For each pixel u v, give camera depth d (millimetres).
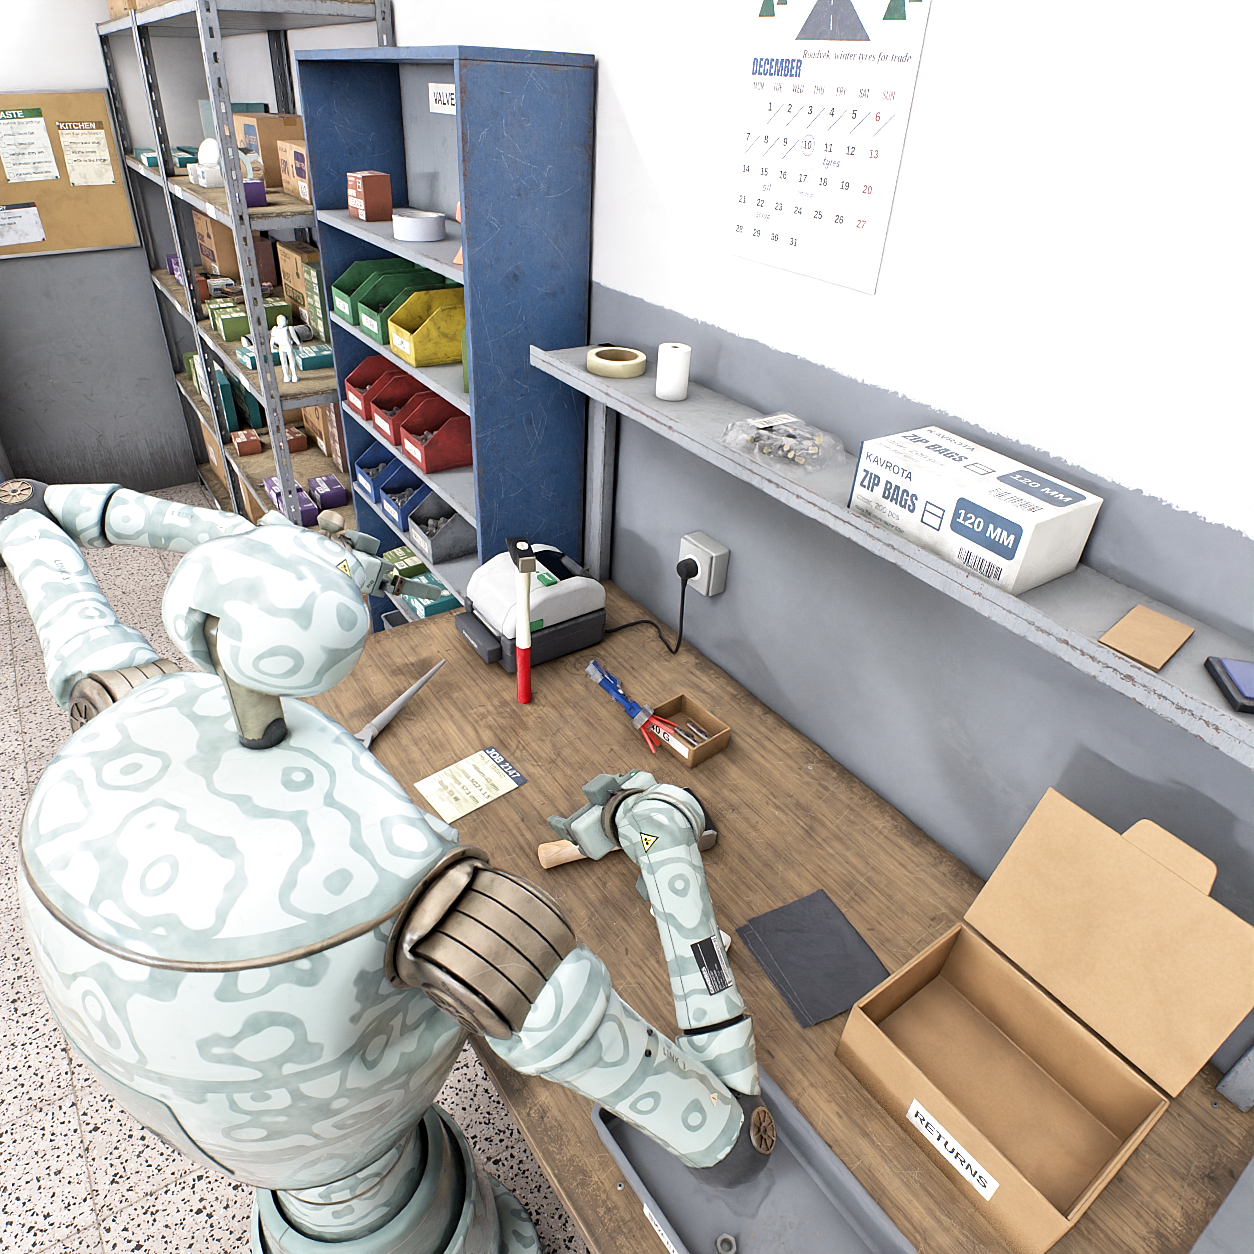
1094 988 885
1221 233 733
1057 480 900
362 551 1074
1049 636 804
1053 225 858
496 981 570
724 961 795
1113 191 799
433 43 1822
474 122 1308
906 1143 880
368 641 1604
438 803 1262
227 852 562
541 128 1376
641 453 1625
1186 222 754
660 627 1700
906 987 981
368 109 1963
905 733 1260
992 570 861
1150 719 931
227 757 641
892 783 1315
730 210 1238
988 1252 791
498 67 1286
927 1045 973
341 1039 589
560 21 1431
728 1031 756
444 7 1738
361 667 1535
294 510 2570
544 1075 623
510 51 1283
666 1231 757
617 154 1414
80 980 553
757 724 1461
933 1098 831
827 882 1178
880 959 1075
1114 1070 865
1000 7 829
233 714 639
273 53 2608
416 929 596
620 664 1587
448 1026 706
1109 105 776
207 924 534
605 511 1738
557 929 606
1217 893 918
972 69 875
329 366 2476
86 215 3308
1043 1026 932
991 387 976
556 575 1570
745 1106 722
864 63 977
